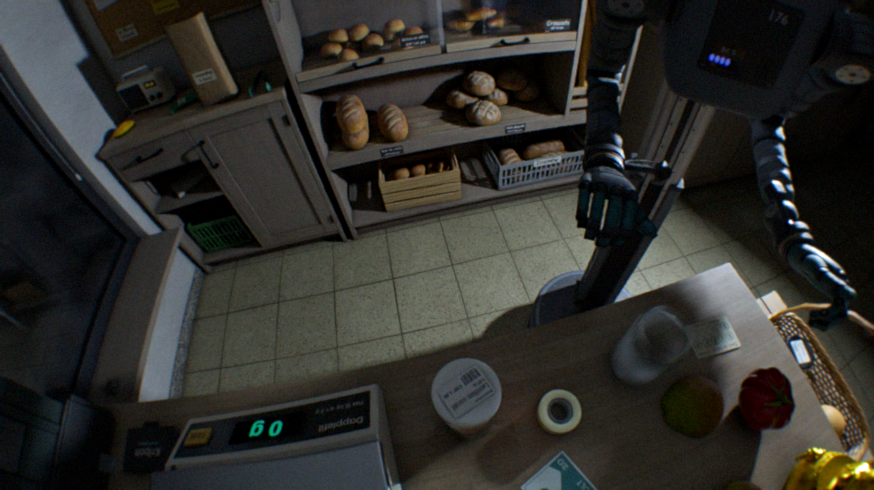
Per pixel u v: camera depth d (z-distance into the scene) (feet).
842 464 0.812
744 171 5.974
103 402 2.759
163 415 1.368
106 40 3.301
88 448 1.080
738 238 5.447
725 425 1.209
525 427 1.326
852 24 0.900
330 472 0.980
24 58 2.178
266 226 5.278
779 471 1.027
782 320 2.261
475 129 4.844
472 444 1.298
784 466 1.034
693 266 5.165
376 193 6.195
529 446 1.275
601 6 1.446
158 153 3.673
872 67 0.893
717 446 1.160
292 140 4.250
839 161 6.806
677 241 5.517
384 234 6.035
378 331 4.868
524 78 5.085
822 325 1.090
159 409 1.386
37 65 2.388
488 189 6.073
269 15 3.036
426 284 5.332
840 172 6.512
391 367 1.532
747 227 5.592
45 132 2.715
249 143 4.122
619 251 3.247
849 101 4.801
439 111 5.362
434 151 6.229
